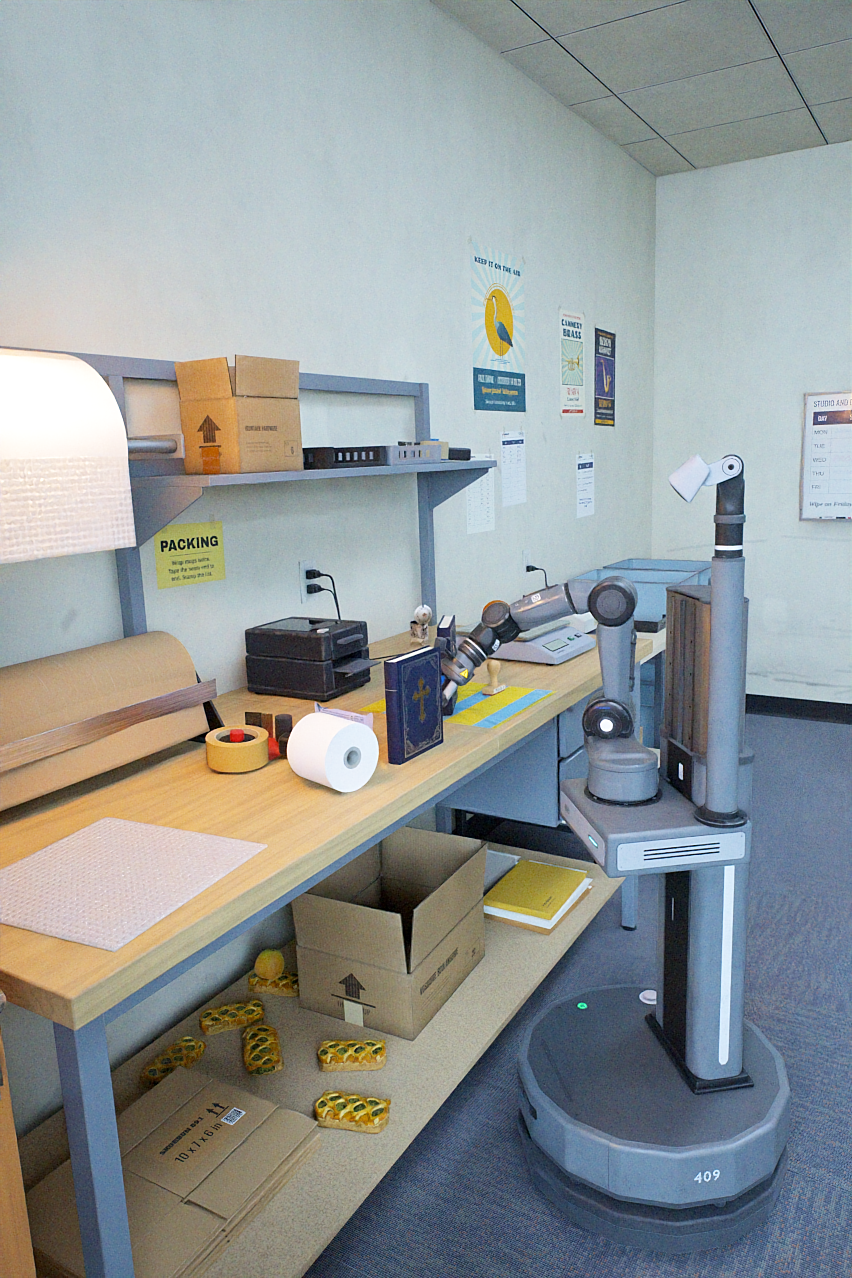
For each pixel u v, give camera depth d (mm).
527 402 3583
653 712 3823
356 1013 2042
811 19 2995
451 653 1939
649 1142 1613
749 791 1638
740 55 3254
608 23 2972
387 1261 1676
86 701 1562
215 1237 1460
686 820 1581
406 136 2735
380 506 2757
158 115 1935
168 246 1984
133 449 1640
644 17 2939
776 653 4850
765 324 4575
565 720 2143
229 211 2132
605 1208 1647
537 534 3754
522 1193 1819
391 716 1630
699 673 1619
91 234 1814
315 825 1389
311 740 1507
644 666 4563
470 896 2196
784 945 2678
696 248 4673
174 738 1699
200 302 2075
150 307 1954
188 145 2012
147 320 1949
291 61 2278
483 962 2284
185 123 2000
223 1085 1786
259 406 1882
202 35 2024
